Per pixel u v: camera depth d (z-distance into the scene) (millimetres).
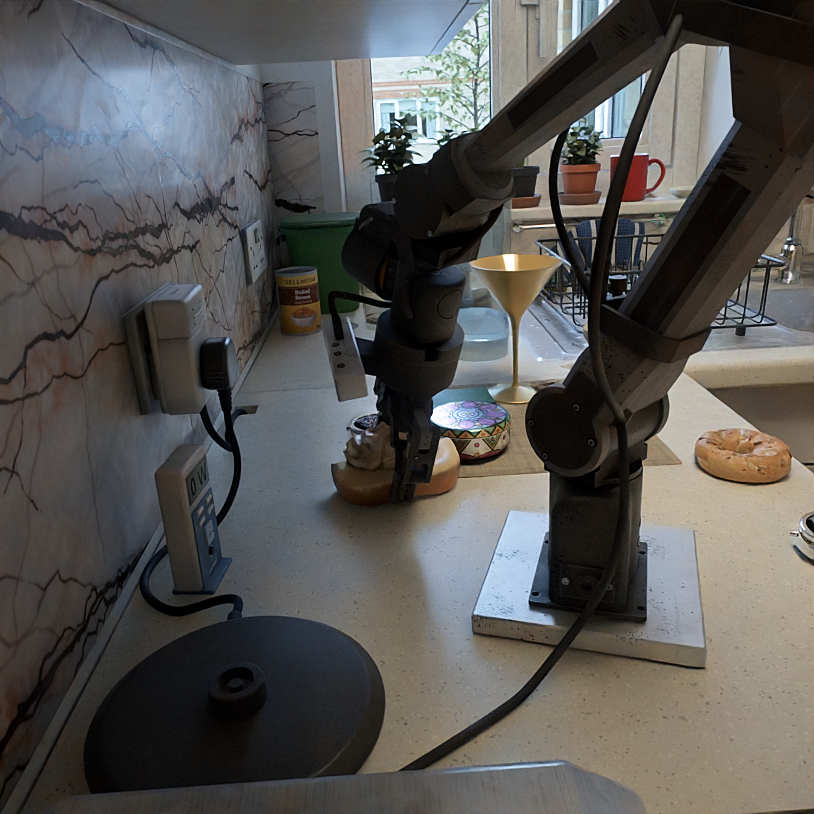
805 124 342
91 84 565
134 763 394
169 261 743
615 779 389
